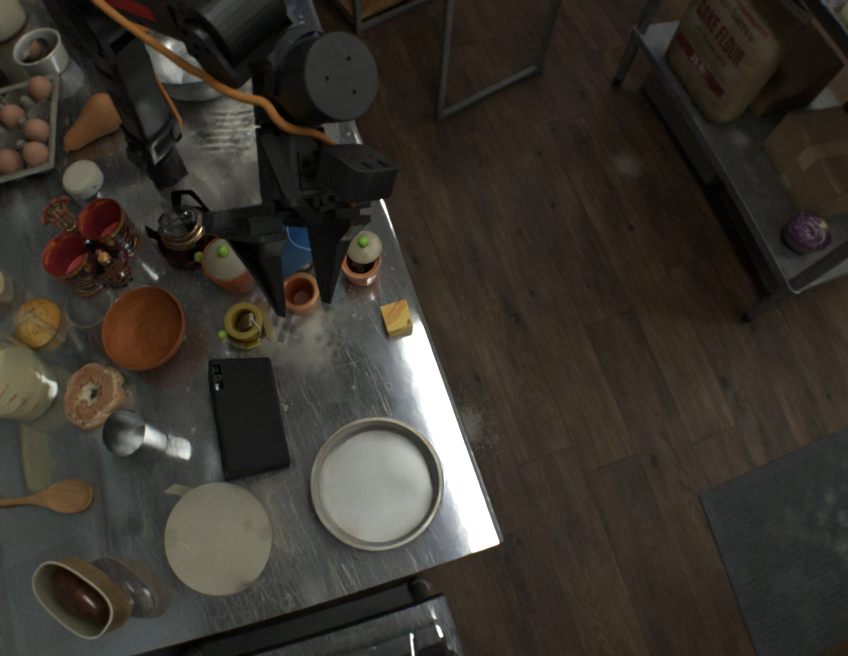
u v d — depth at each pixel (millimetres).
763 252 1616
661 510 1599
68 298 811
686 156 2027
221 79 412
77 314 803
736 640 1473
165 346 782
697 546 1565
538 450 1652
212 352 791
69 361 779
